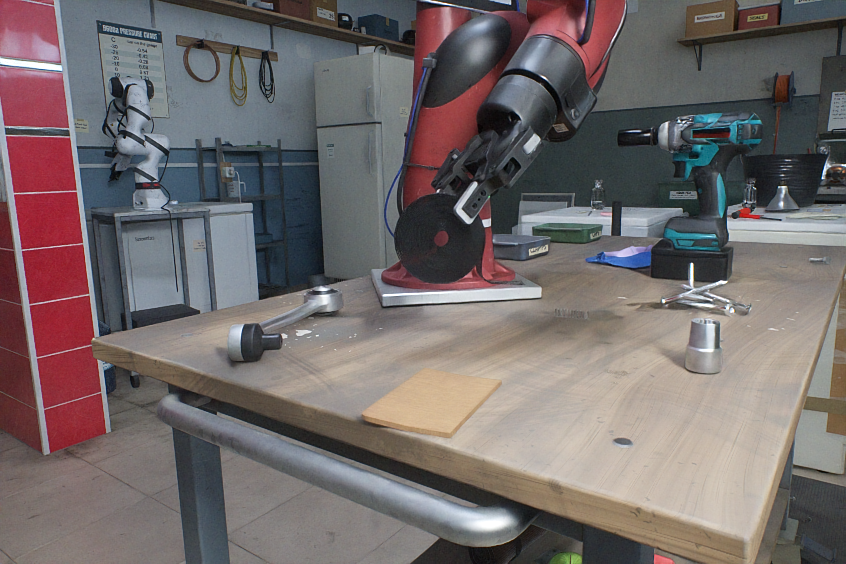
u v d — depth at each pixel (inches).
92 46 147.96
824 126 179.46
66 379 93.41
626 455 15.66
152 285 137.60
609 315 30.31
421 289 34.09
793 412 18.20
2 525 73.54
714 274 37.65
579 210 107.86
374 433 18.04
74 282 93.13
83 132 148.00
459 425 17.48
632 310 31.24
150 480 83.58
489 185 22.79
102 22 149.11
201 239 146.60
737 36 183.88
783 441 16.34
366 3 222.88
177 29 165.10
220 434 21.83
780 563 56.48
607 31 25.88
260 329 24.01
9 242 87.44
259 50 186.19
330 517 73.64
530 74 24.66
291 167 201.16
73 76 145.10
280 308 33.57
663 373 21.73
